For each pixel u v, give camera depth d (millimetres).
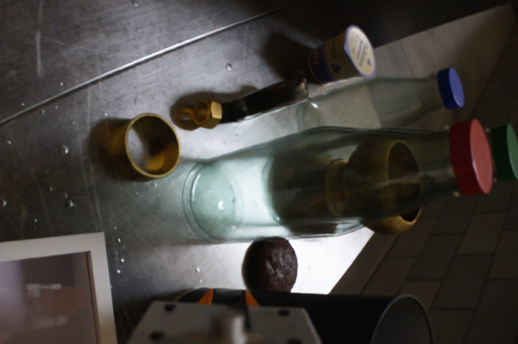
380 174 467
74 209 344
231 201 444
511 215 2126
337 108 580
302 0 561
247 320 175
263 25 503
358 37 512
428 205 2744
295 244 499
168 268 392
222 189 439
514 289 1654
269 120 491
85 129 355
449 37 3791
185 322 183
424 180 2940
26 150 324
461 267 2003
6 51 318
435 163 3108
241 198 453
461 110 3690
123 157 356
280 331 172
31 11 332
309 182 525
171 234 397
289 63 525
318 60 534
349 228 570
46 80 337
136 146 383
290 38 533
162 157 398
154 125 387
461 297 1817
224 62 457
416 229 2561
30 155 325
